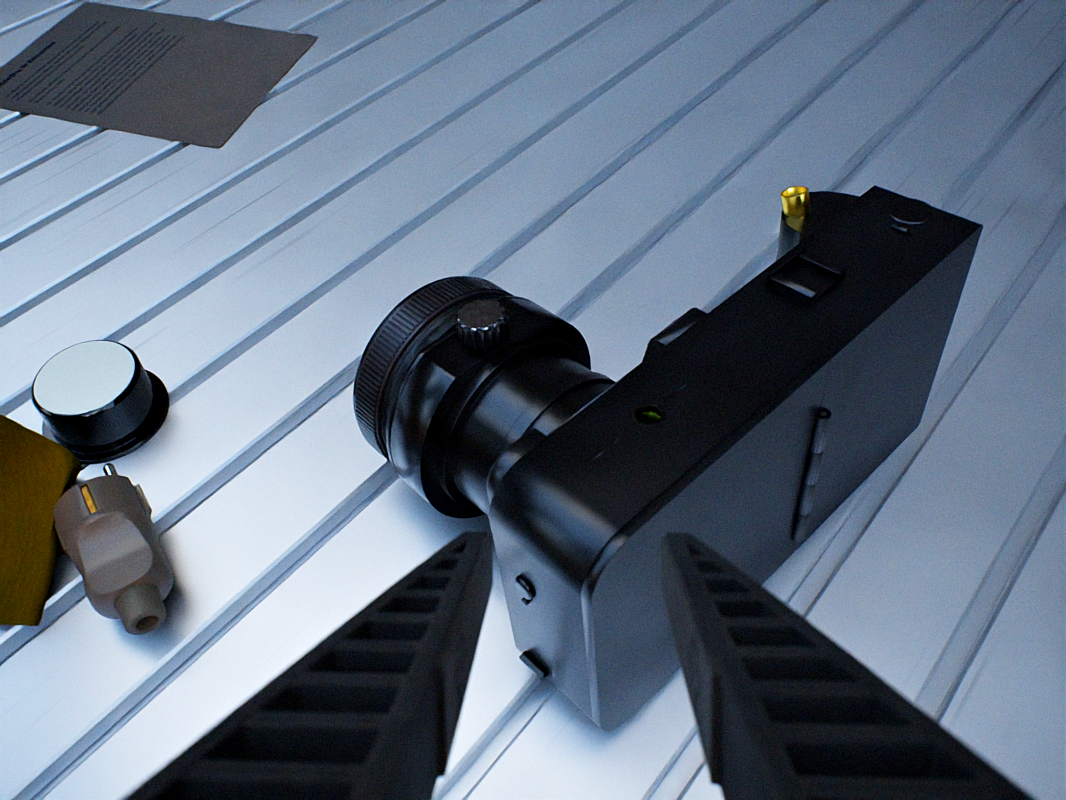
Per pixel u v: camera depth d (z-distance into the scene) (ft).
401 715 0.295
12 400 1.442
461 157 1.827
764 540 1.073
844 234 1.079
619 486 0.841
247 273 1.614
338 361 1.470
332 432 1.374
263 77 2.041
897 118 1.902
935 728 0.281
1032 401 1.383
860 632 1.145
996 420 1.360
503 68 2.045
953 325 1.491
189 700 1.107
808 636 0.362
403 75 2.044
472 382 1.064
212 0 2.292
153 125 1.925
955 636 1.179
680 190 1.741
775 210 1.695
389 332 1.132
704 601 0.407
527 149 1.840
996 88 1.948
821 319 0.975
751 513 0.993
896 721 0.295
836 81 2.051
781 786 0.248
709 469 0.849
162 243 1.673
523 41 2.122
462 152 1.838
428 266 1.615
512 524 0.866
